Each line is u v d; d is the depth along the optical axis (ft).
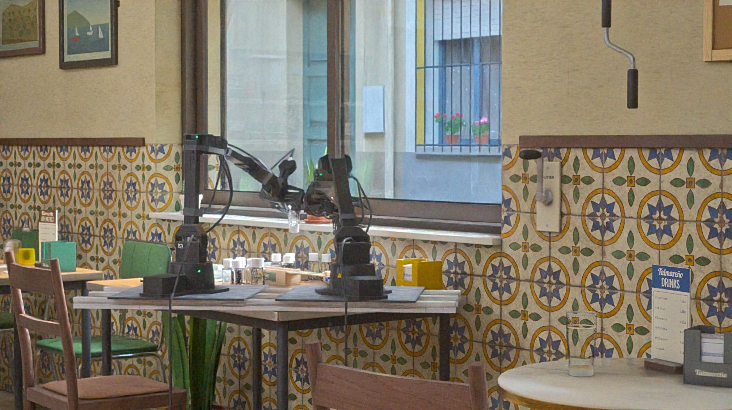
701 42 12.160
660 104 12.520
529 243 13.807
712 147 12.054
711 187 12.120
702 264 12.215
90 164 20.606
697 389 8.949
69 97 21.048
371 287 12.798
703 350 9.119
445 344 14.300
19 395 18.525
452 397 7.261
